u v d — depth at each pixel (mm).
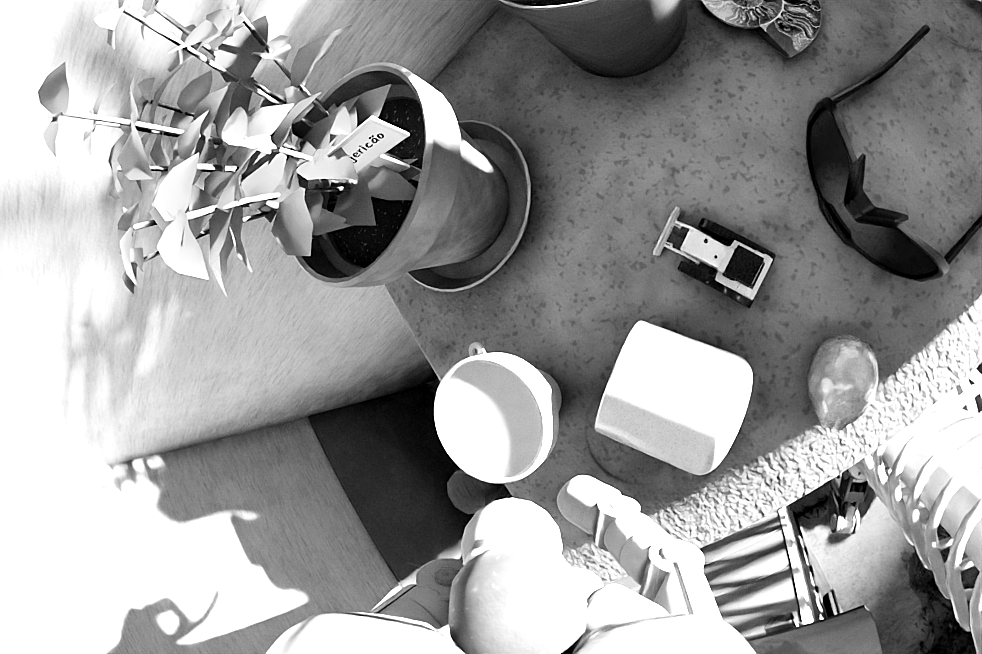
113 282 310
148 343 418
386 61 316
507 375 242
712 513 251
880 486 402
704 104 233
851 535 742
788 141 205
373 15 265
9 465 337
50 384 325
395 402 1324
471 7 305
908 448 343
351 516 947
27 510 372
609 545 117
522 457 241
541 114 302
